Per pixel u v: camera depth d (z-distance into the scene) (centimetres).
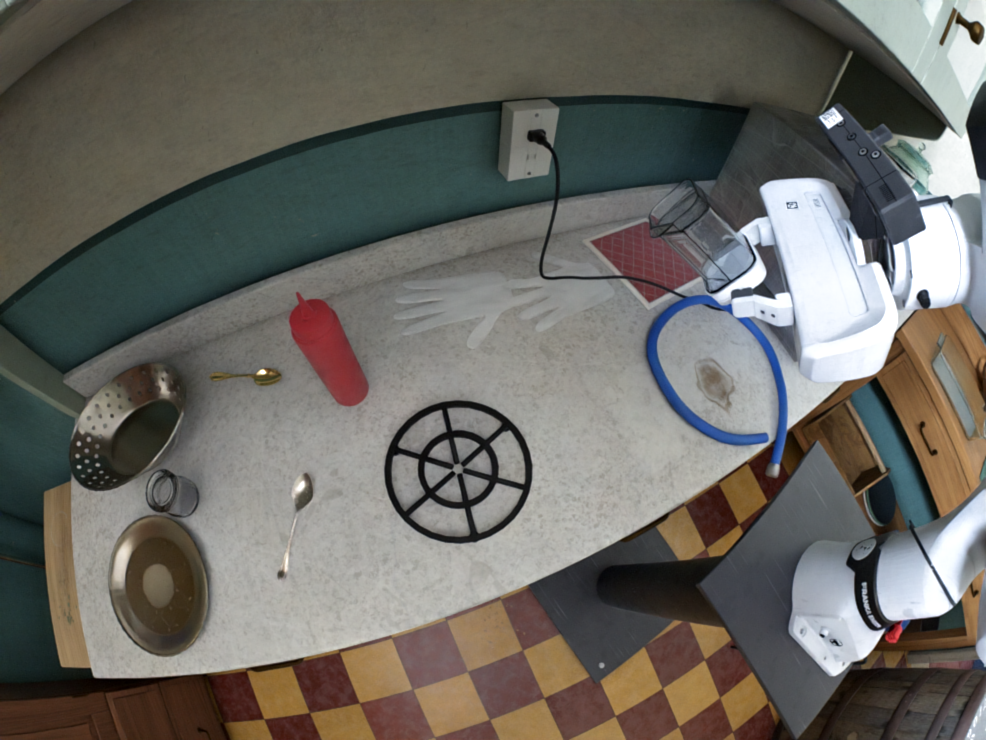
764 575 37.7
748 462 136.7
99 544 38.2
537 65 39.8
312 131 38.0
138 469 43.4
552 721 93.9
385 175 47.7
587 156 56.5
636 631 107.3
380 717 94.0
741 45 40.1
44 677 46.6
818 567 34.0
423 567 41.0
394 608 38.6
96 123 22.7
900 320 62.8
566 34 36.3
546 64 39.9
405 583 40.1
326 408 50.3
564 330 56.8
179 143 30.8
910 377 64.7
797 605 34.3
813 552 36.9
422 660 104.8
